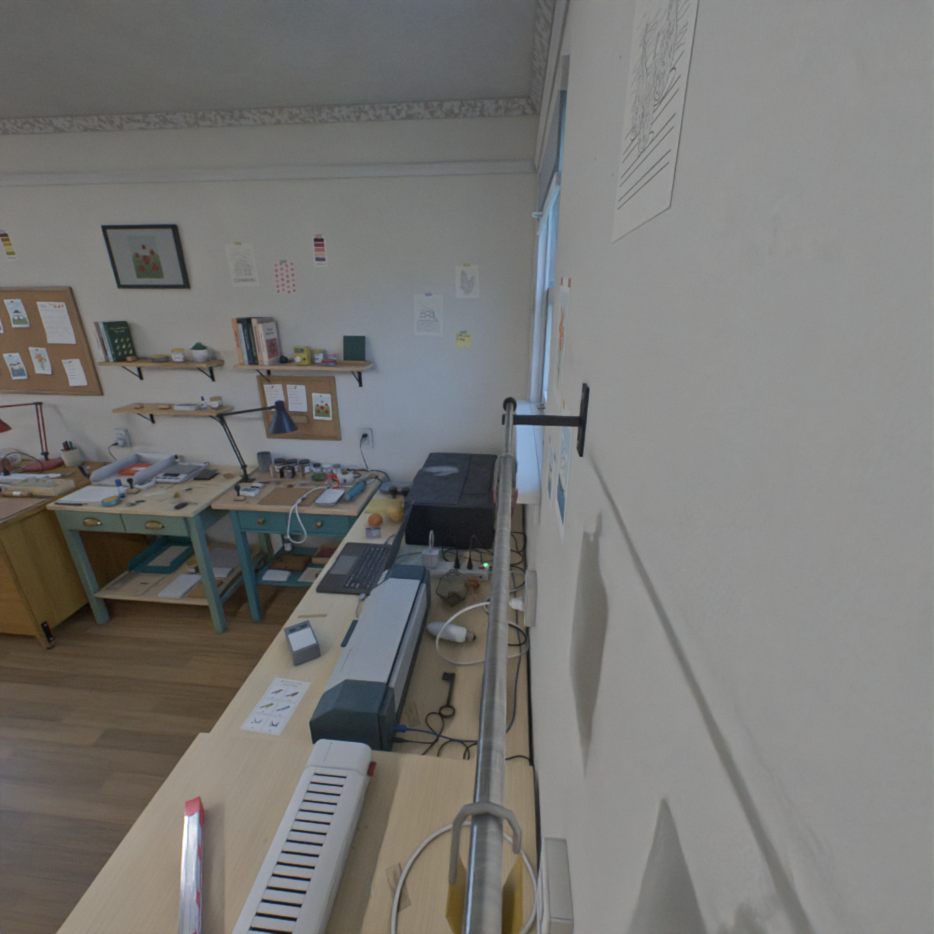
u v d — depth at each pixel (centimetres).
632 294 29.9
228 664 222.2
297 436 258.5
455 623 137.8
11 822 156.2
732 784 14.8
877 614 9.3
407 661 112.3
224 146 209.7
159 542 282.9
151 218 224.8
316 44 147.4
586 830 38.4
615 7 39.3
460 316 226.7
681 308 21.0
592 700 37.9
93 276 238.5
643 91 28.8
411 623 118.0
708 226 18.3
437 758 87.9
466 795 81.4
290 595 272.4
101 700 202.7
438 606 145.2
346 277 225.5
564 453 63.5
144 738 185.5
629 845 25.9
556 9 89.5
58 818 157.4
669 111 23.6
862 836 9.5
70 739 185.1
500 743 12.5
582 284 52.6
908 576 8.6
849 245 10.5
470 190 205.9
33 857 146.6
